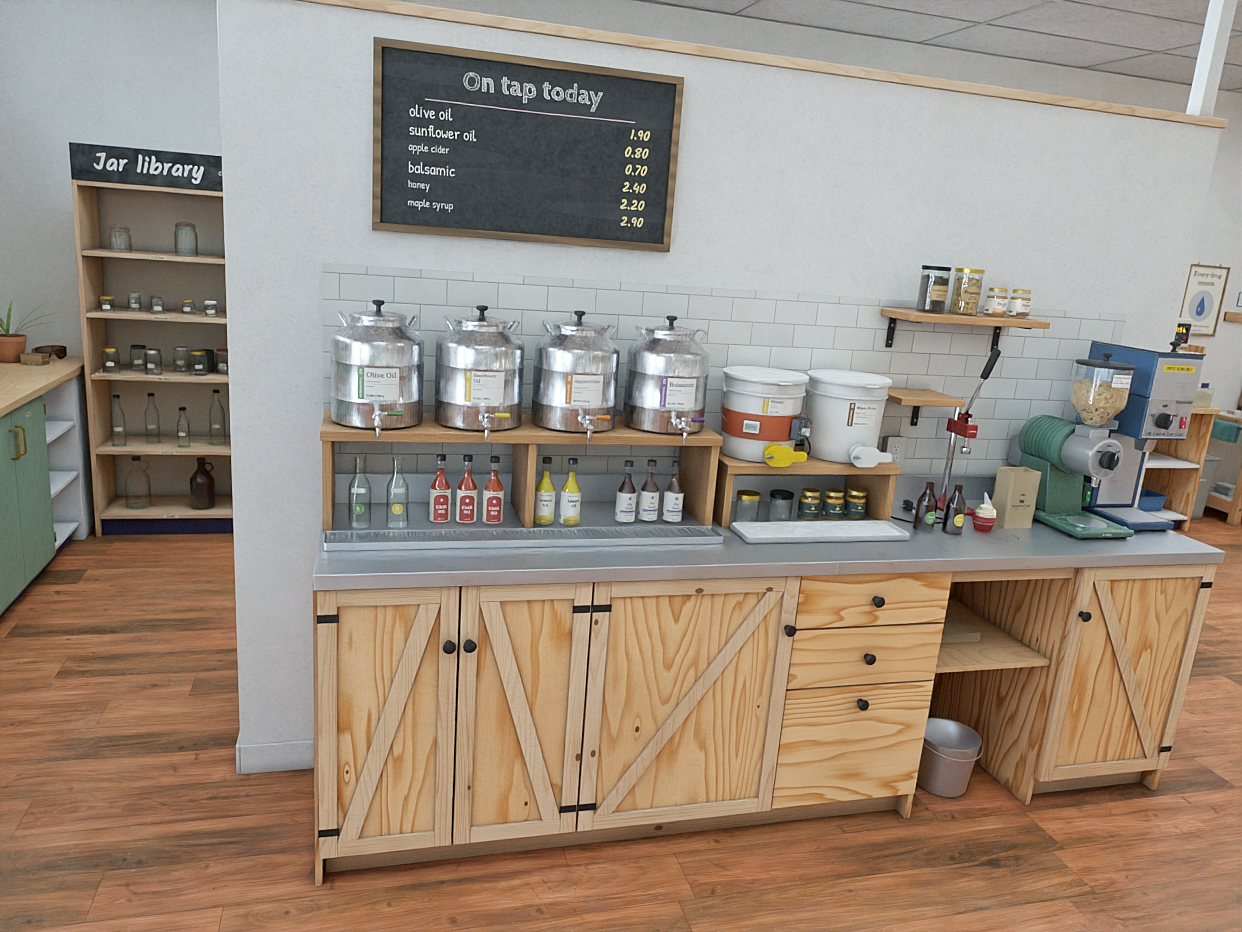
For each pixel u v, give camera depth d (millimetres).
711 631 2533
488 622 2340
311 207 2531
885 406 3164
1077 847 2850
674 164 2748
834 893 2560
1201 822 3033
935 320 2900
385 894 2423
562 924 2367
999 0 4653
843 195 2939
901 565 2621
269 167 2478
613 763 2559
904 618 2699
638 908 2444
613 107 2667
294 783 2863
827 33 5530
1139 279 3326
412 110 2526
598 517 2791
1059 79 6018
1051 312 3246
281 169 2487
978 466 3332
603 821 2589
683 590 2467
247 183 2474
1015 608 3104
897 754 2825
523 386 2806
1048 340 3273
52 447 4596
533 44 2576
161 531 4905
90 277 4594
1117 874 2736
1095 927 2507
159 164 4437
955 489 2886
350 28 2445
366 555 2329
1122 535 2976
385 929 2304
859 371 3102
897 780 2852
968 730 3147
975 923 2487
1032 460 3184
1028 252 3174
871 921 2464
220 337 5043
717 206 2837
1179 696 3077
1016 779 3095
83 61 4569
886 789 2850
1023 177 3094
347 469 2729
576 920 2385
